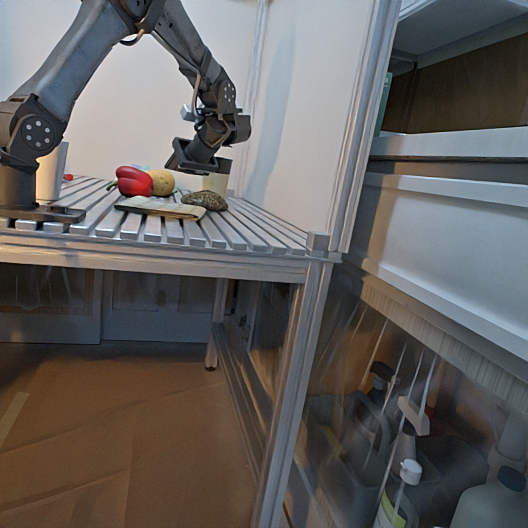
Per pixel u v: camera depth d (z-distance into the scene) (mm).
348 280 767
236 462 1077
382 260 613
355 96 569
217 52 1266
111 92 1223
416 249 530
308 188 785
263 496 735
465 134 449
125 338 1676
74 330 1568
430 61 1462
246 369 1440
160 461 1039
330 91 721
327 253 613
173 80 1257
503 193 403
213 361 1518
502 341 389
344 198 590
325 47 761
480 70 1218
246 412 972
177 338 1730
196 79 735
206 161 864
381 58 545
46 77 502
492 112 1162
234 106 794
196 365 1556
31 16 1121
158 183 983
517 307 377
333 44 725
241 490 986
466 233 447
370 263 637
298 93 892
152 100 1258
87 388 1303
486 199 423
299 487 882
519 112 1075
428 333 536
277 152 1012
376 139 636
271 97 1114
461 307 444
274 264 602
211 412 1277
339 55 696
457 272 455
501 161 423
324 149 725
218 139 802
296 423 700
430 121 1433
